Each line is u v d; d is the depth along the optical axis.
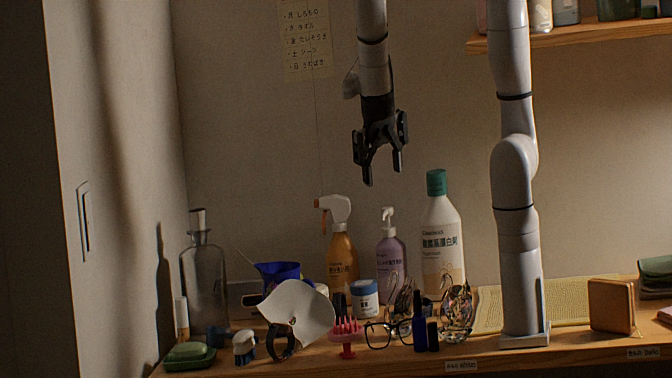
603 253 4.446
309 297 4.287
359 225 4.555
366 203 4.543
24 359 3.802
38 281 3.770
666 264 4.286
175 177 4.541
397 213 4.531
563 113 4.415
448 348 4.081
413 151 4.500
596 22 4.266
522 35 3.945
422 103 4.478
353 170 4.537
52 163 3.726
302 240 4.589
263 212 4.598
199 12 4.554
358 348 4.169
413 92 4.479
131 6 4.266
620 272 4.445
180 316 4.315
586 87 4.395
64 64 3.807
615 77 4.378
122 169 4.141
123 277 4.109
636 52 4.359
